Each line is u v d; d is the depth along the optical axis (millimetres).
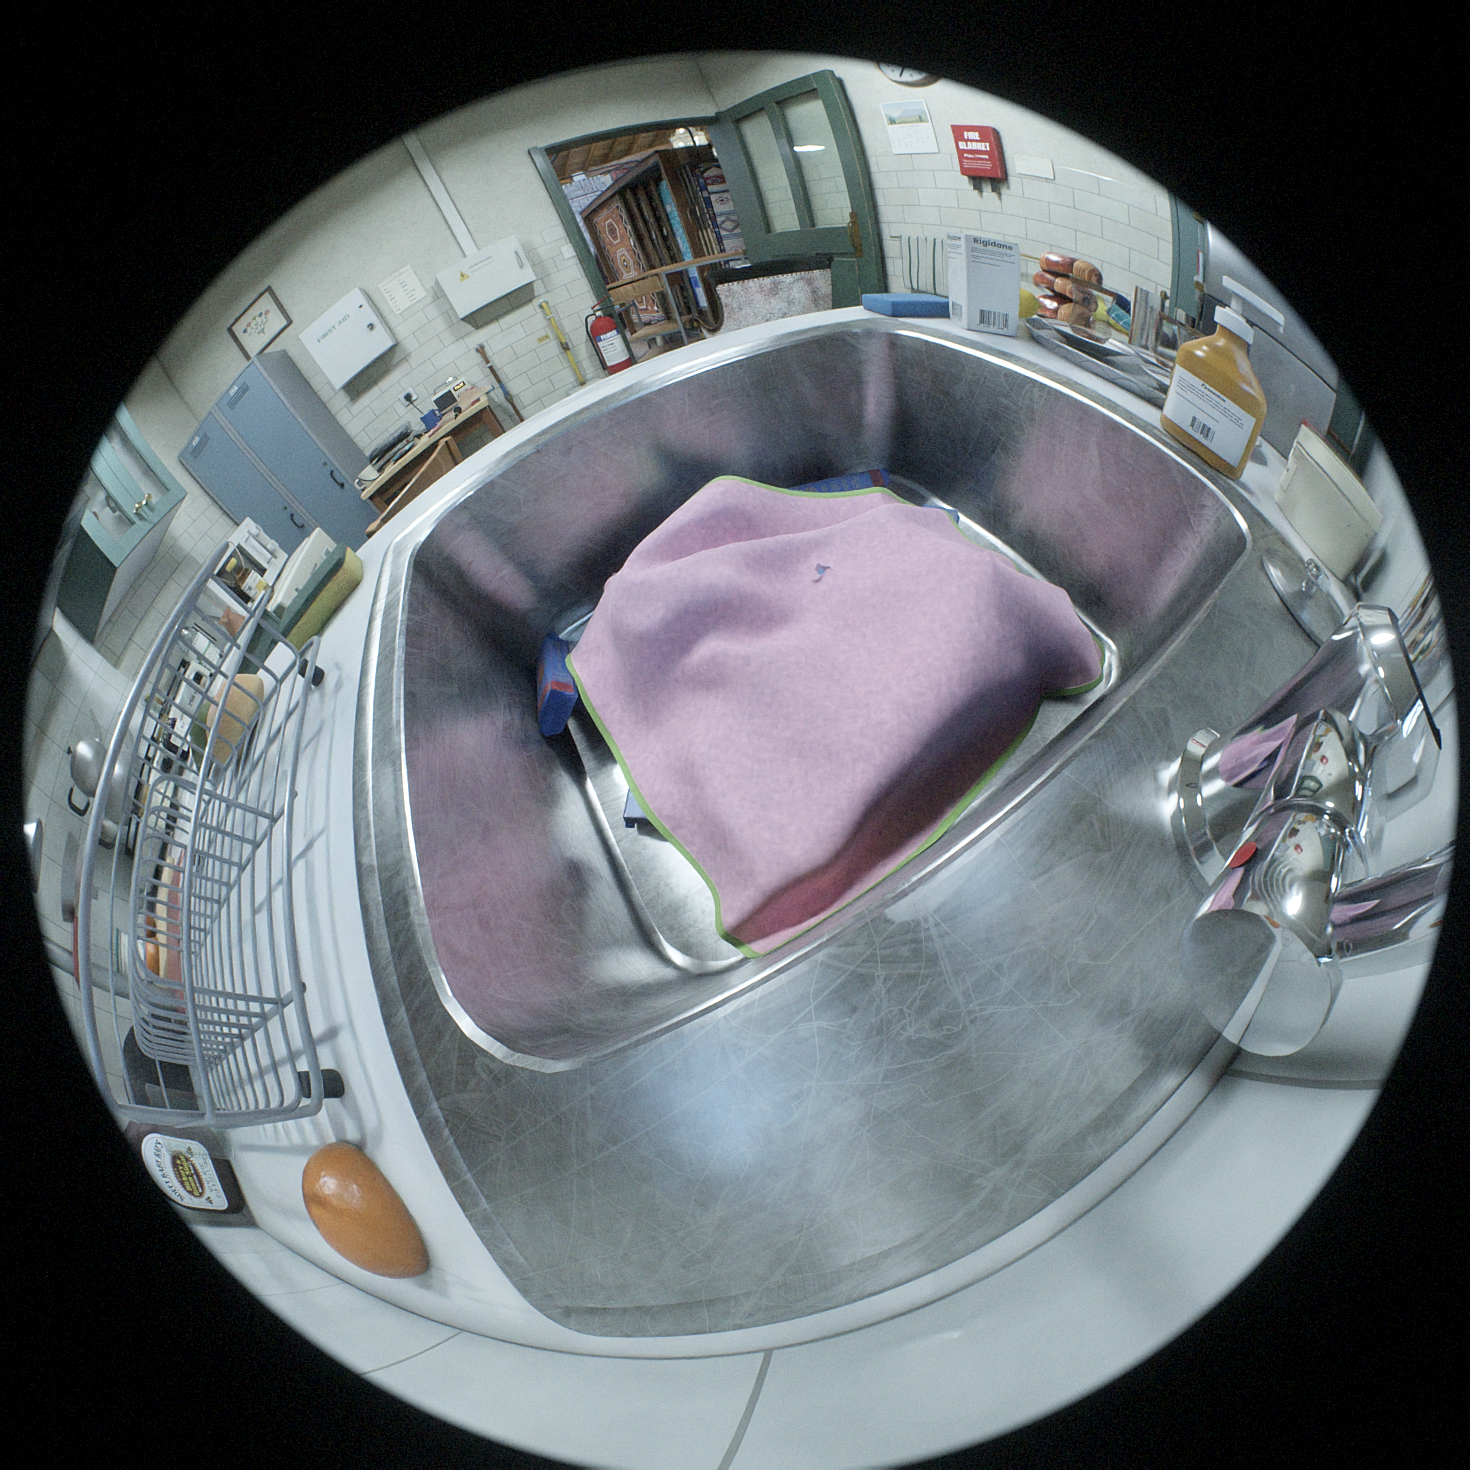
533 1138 82
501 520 284
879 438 364
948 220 558
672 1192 72
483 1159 80
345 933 123
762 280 967
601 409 255
